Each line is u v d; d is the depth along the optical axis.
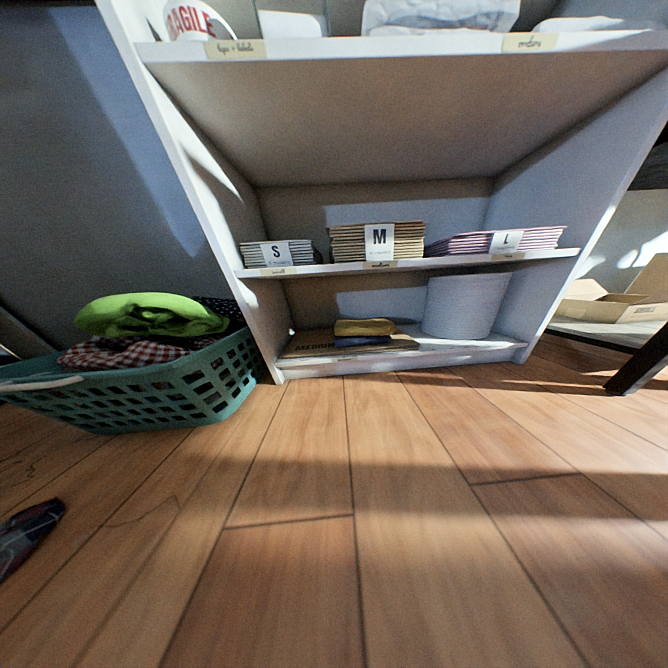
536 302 0.520
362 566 0.201
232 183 0.435
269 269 0.387
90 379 0.284
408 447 0.336
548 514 0.233
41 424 0.466
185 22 0.249
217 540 0.229
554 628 0.159
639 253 0.798
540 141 0.436
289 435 0.381
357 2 0.372
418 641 0.157
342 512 0.248
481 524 0.227
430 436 0.356
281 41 0.236
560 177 0.430
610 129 0.347
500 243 0.403
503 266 0.605
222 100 0.291
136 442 0.389
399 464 0.307
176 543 0.229
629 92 0.321
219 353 0.413
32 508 0.264
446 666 0.147
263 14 0.244
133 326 0.363
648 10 0.293
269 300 0.565
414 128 0.372
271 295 0.589
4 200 0.564
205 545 0.225
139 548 0.227
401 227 0.389
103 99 0.472
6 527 0.245
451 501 0.252
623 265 0.824
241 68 0.250
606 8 0.333
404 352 0.546
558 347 0.708
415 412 0.421
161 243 0.654
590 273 0.834
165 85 0.265
